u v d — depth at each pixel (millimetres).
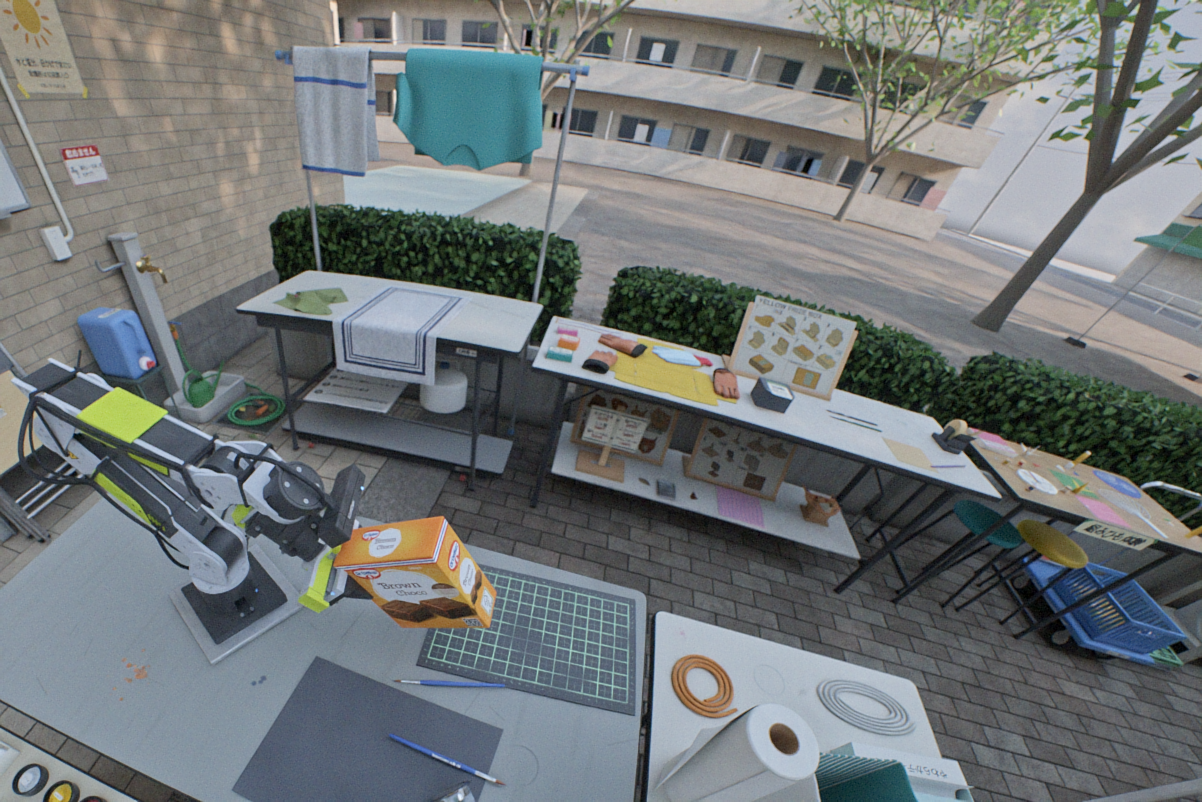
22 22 1253
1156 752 1404
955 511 1662
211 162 2207
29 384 443
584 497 2154
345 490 527
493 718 662
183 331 2455
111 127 1664
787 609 1788
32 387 442
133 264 1906
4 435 1522
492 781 595
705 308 1848
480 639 746
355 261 2134
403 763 606
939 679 1594
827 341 1543
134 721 609
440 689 687
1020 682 1605
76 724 596
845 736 704
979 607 1880
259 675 677
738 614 1753
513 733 649
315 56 1351
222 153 2250
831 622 1757
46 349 1748
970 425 1801
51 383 449
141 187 1895
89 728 594
